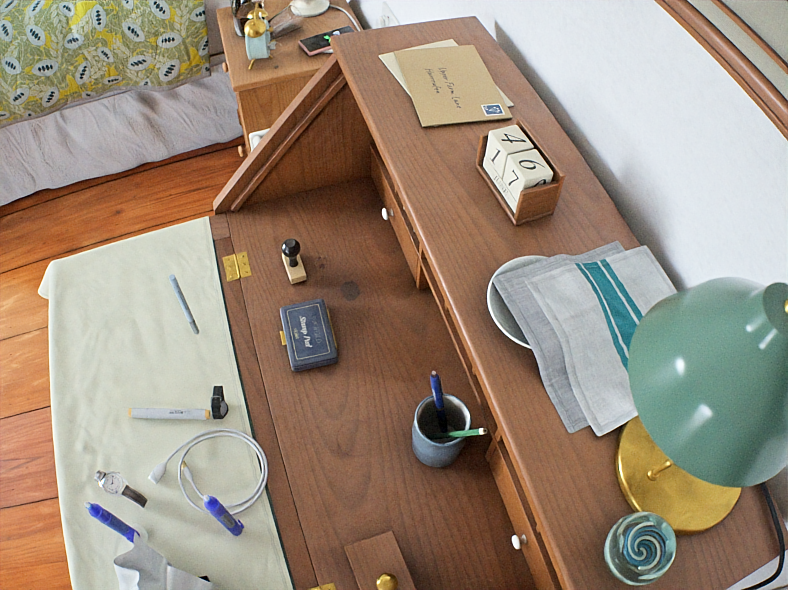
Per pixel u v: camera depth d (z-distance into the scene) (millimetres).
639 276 615
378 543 714
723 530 473
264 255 976
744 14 400
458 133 725
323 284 947
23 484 1502
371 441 816
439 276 617
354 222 1012
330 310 923
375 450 810
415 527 755
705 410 261
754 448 255
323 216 1018
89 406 831
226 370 867
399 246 987
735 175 496
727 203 519
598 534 478
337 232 1001
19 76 1586
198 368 868
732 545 465
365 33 841
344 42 828
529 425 532
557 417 536
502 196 664
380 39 832
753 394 248
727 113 481
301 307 905
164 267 961
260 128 1573
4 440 1569
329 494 777
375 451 809
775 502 484
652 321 308
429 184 679
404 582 688
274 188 1020
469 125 733
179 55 1769
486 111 741
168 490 771
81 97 1783
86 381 852
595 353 559
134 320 909
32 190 2030
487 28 916
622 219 659
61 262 965
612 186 715
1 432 1582
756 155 461
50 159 1949
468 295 603
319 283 948
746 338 251
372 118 737
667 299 317
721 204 528
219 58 1913
